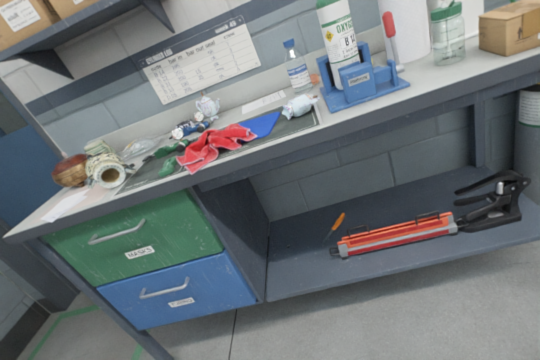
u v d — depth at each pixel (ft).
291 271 3.920
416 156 4.463
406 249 3.538
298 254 4.139
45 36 3.105
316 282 3.618
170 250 3.071
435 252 3.358
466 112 4.098
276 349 4.021
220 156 2.557
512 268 3.768
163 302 3.521
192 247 3.043
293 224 4.752
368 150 4.426
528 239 3.106
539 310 3.275
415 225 3.431
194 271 3.229
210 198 3.045
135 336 3.961
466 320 3.460
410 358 3.344
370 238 3.570
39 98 4.116
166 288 3.387
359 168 4.589
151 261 3.162
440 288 3.894
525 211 3.374
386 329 3.708
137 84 3.997
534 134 3.633
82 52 3.794
